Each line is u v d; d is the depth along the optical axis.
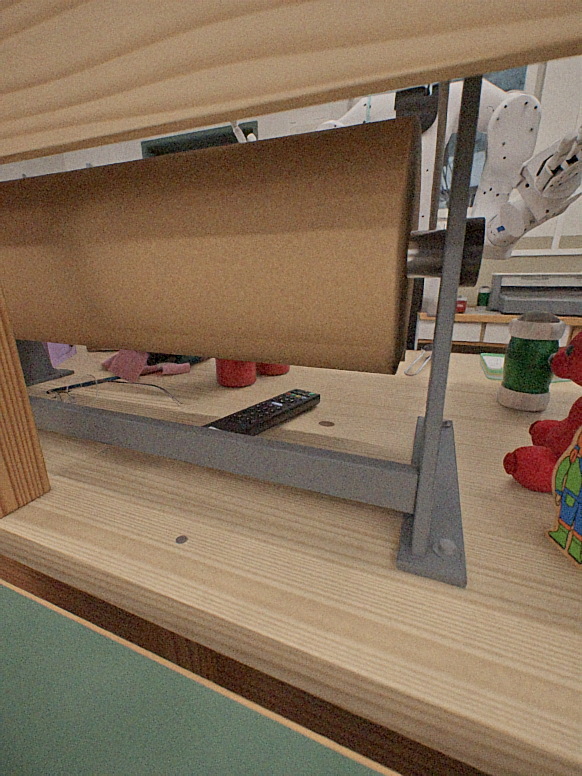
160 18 0.167
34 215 0.321
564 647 0.181
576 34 0.117
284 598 0.209
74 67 0.191
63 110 0.201
